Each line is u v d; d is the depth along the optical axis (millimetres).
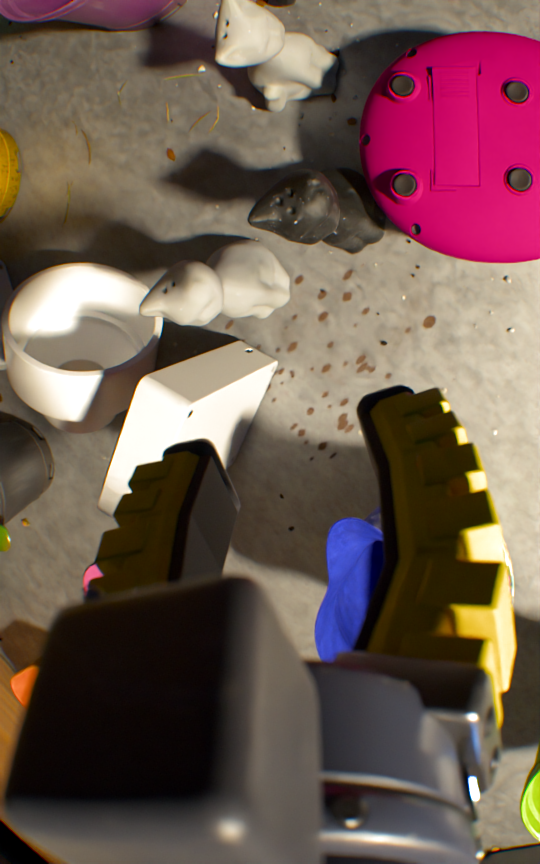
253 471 424
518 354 355
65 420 392
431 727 72
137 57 363
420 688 76
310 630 449
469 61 250
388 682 74
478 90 252
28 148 404
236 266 332
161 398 283
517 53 244
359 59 329
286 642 58
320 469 410
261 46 250
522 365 356
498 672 94
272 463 419
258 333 396
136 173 387
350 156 348
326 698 69
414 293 362
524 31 297
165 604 54
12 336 332
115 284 393
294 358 394
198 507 133
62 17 284
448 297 357
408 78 257
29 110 395
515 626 403
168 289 290
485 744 75
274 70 293
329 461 407
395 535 106
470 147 261
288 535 431
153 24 349
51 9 307
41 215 416
